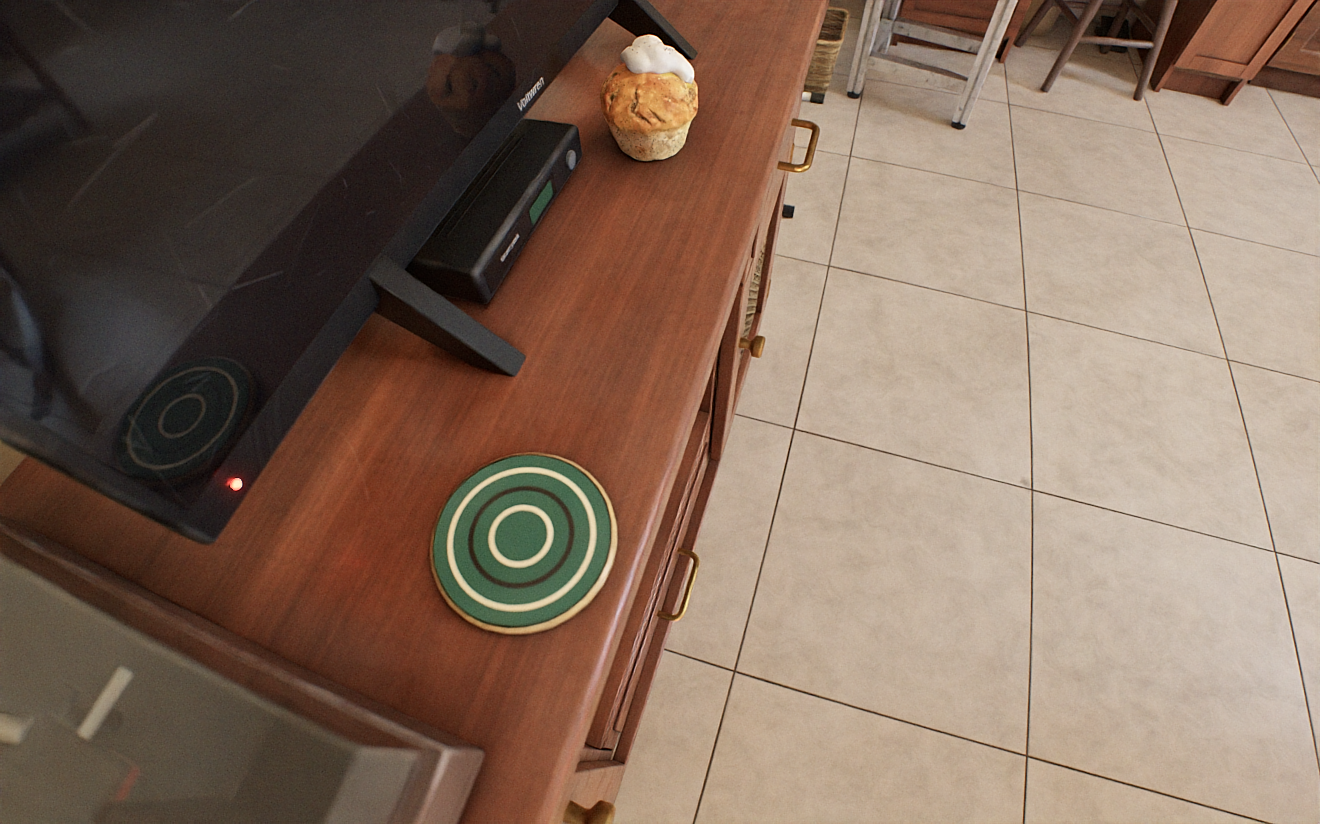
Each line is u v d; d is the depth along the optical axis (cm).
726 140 46.8
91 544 30.2
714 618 90.2
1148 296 120.9
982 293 123.1
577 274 39.2
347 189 27.5
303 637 27.2
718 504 100.4
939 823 73.2
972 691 81.9
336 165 26.4
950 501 98.2
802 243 133.3
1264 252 127.1
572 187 44.3
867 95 167.1
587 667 26.1
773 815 75.2
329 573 28.9
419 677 26.1
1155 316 117.8
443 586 27.6
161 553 29.8
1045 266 126.9
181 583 28.8
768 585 92.5
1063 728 78.1
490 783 23.6
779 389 112.2
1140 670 81.3
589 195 43.7
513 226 37.9
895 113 161.5
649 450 31.9
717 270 38.8
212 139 20.2
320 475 32.0
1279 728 75.3
